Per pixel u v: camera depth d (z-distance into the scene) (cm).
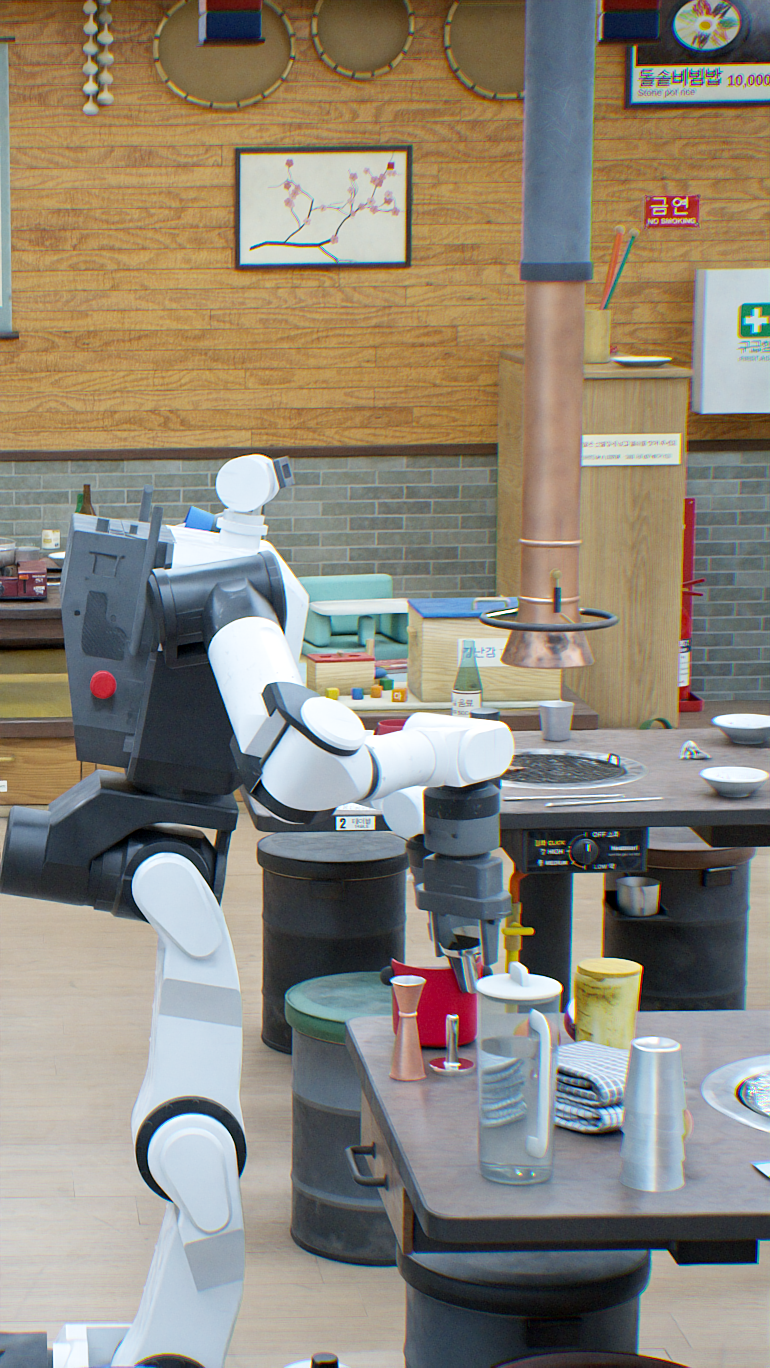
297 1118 506.5
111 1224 521.8
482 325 1022.5
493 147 1010.5
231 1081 366.8
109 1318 477.8
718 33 1002.4
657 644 913.8
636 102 1006.7
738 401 1012.2
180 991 362.8
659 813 523.0
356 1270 497.5
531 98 535.8
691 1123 336.2
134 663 352.2
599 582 910.1
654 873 620.3
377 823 523.2
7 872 361.7
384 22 1001.9
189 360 1024.1
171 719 352.2
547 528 548.1
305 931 615.8
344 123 1008.9
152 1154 364.7
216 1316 372.7
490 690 866.2
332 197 1012.6
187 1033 365.7
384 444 1029.8
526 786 544.4
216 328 1022.0
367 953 616.1
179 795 359.2
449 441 1029.6
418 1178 329.2
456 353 1023.9
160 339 1022.6
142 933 727.4
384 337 1022.7
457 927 343.3
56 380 1025.1
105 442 1029.4
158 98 1007.1
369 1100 366.4
